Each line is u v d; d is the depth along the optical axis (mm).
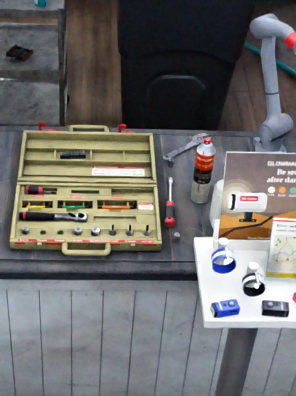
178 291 2359
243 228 1993
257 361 2617
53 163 2556
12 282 2275
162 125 3837
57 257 2255
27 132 2635
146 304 2394
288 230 1885
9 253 2255
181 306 2407
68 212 2357
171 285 2317
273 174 1933
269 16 2467
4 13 3480
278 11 5324
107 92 4456
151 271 2242
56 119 3977
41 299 2354
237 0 3269
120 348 2535
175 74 3600
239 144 2718
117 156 2612
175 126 3845
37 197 2399
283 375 2679
